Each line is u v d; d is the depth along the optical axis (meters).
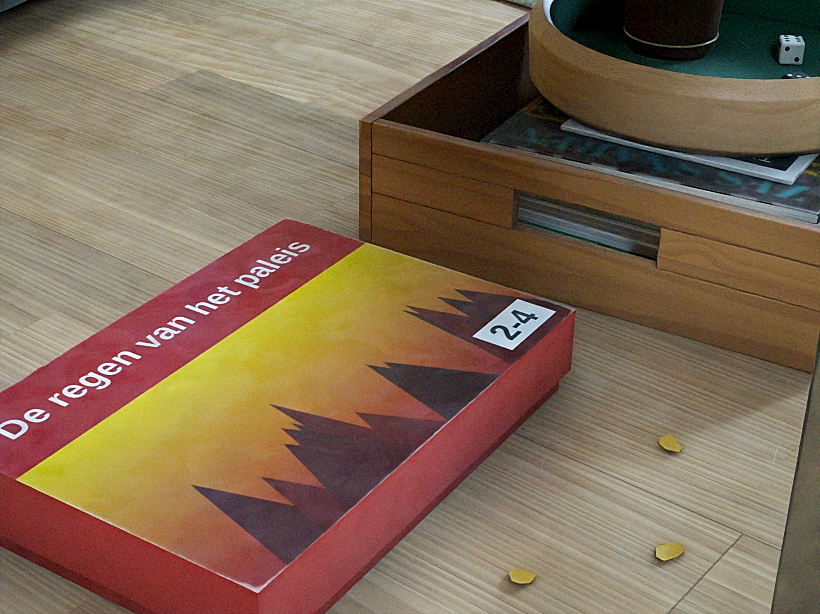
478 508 0.721
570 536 0.704
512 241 0.891
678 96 0.892
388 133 0.903
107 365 0.735
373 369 0.735
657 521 0.715
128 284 0.904
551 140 0.938
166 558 0.617
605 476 0.745
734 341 0.844
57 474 0.658
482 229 0.899
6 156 1.059
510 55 1.056
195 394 0.714
